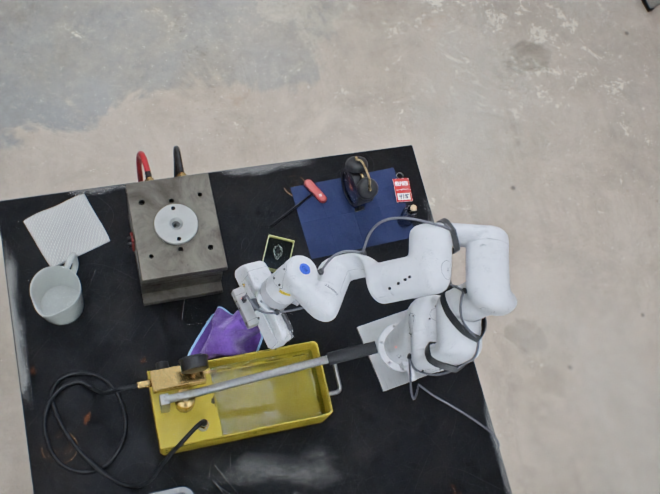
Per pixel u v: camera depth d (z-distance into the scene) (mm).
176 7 3497
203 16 3504
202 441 1970
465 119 3550
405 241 2351
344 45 3571
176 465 2056
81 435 2043
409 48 3620
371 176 2399
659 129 3696
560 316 3326
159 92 3357
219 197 2303
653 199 3573
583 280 3394
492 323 3269
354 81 3521
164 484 2038
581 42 3781
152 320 2163
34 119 3233
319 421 2112
